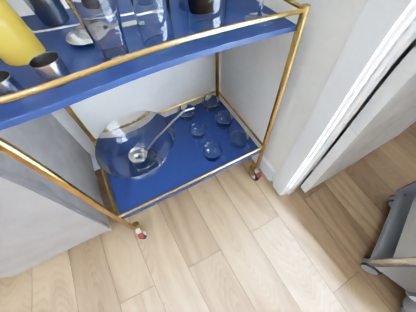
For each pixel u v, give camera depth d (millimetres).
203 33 347
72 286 816
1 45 336
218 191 1057
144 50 320
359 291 806
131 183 824
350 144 670
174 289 820
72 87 334
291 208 1007
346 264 862
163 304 789
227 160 880
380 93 501
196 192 1054
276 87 723
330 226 955
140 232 868
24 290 809
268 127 758
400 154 1169
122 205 775
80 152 866
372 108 537
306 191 1026
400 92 483
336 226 954
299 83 614
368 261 778
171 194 801
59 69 316
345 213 986
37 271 845
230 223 972
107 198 1032
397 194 931
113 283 826
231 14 469
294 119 713
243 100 985
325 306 780
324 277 837
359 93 476
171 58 371
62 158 666
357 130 611
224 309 781
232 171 1116
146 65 361
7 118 298
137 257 886
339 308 776
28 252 631
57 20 445
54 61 335
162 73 891
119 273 848
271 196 1042
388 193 1038
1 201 423
